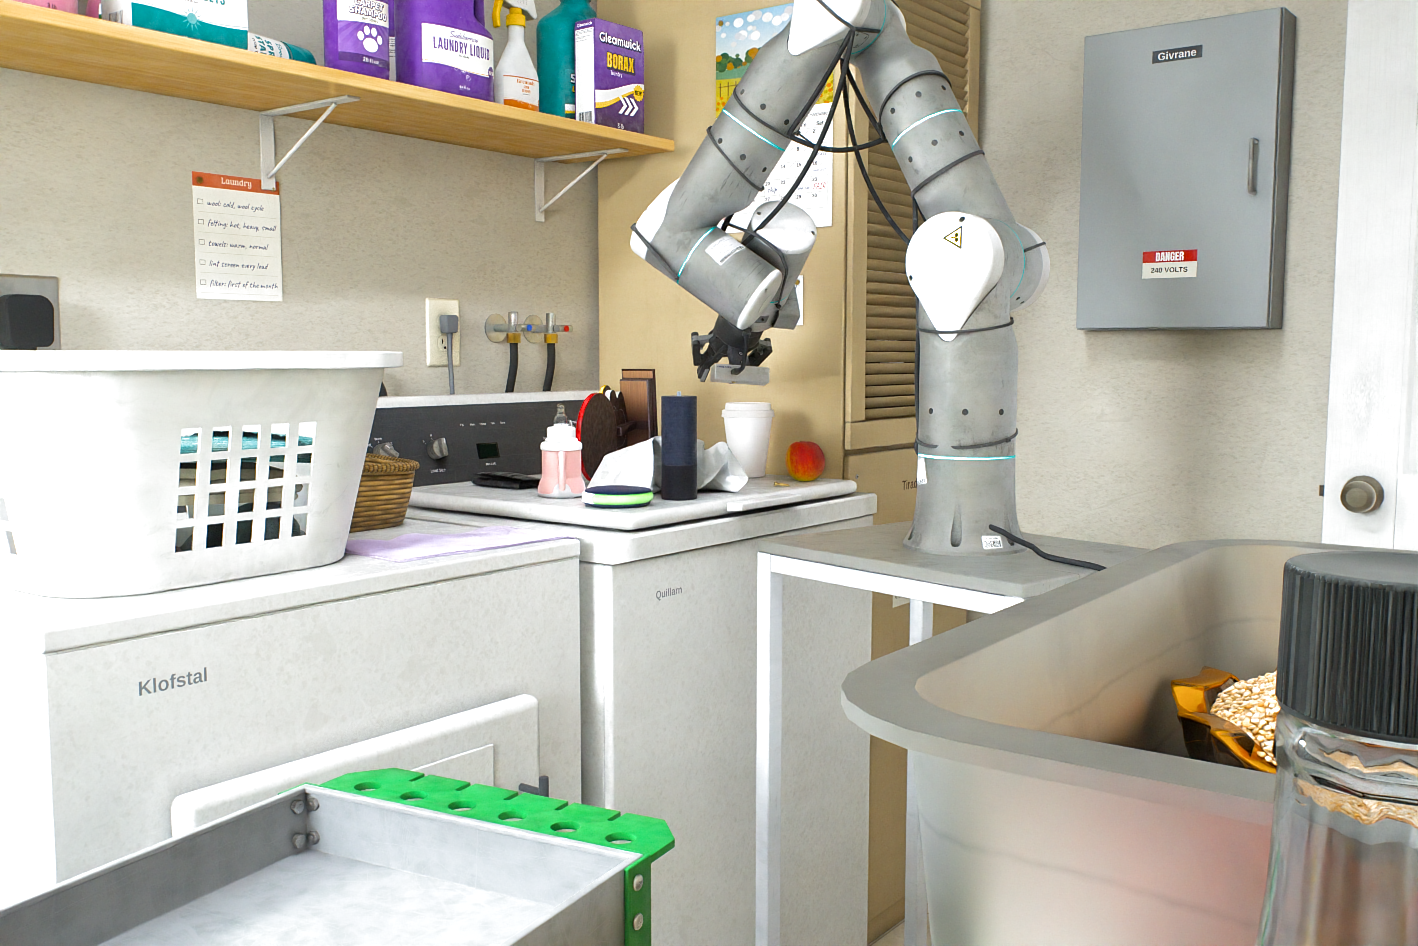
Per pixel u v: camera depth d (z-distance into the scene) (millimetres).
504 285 2448
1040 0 2585
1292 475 2367
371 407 1450
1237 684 433
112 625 1153
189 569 1295
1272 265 2280
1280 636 161
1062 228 2594
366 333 2199
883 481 2408
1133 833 244
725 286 1781
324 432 1391
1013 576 1444
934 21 2473
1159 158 2373
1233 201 2300
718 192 1763
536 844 999
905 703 274
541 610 1593
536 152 2413
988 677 327
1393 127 2077
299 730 1320
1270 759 369
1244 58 2270
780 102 1720
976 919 269
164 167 1891
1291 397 2357
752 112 1728
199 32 1653
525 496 1900
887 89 1695
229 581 1337
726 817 1899
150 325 1889
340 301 2153
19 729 1140
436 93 1937
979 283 1551
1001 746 244
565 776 1647
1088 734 383
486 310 2415
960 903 272
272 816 1076
